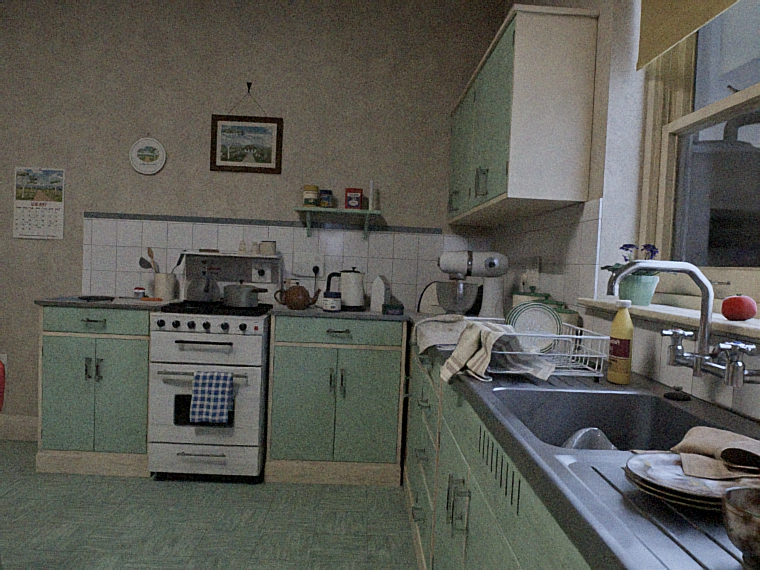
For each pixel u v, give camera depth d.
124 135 3.428
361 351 3.025
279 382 3.019
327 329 3.012
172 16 3.404
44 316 2.961
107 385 2.990
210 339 2.893
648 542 0.605
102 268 3.453
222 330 2.897
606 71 1.918
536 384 1.412
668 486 0.681
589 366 1.674
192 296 3.200
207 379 2.833
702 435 0.864
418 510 2.223
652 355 1.522
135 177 3.442
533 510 0.876
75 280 3.459
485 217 2.889
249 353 2.903
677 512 0.684
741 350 1.003
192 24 3.410
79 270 3.457
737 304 1.191
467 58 3.473
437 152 3.494
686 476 0.743
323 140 3.468
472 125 2.765
